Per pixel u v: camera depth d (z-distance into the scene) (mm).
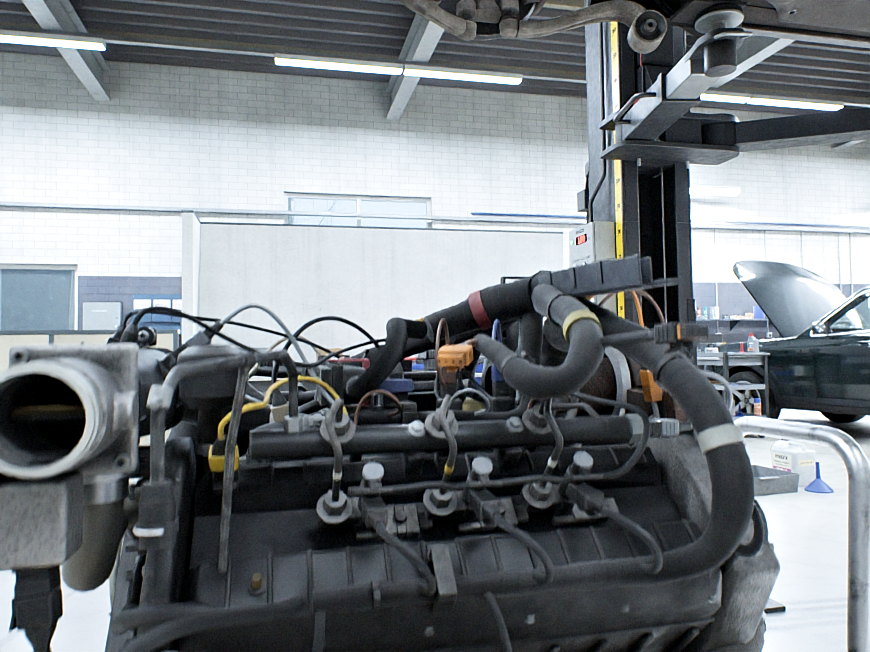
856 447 802
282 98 9567
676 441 664
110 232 8968
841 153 11767
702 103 11026
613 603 543
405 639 511
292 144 9573
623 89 2575
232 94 9409
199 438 581
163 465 382
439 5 1615
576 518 603
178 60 9146
